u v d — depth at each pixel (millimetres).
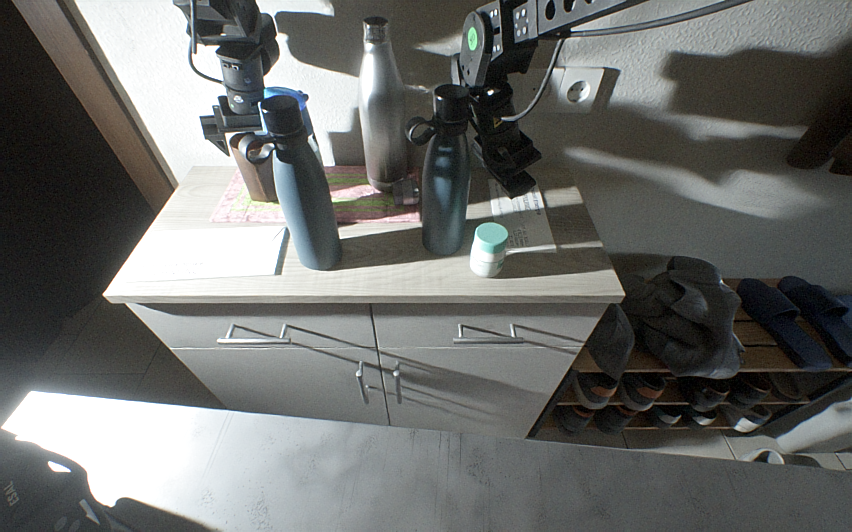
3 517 265
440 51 660
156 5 606
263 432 443
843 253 1054
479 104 498
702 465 425
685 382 1069
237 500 397
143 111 735
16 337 1364
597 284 608
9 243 1314
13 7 1146
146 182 839
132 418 452
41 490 289
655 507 398
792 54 669
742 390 1023
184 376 1415
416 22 627
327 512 391
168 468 417
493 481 412
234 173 796
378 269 624
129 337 1521
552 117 752
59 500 298
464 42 478
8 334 1337
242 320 658
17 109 1225
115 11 612
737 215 947
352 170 800
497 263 584
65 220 1443
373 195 744
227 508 393
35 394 470
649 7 614
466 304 629
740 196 903
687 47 659
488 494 404
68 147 1379
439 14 619
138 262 621
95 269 1597
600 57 670
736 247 1033
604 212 936
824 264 1088
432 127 483
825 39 652
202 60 668
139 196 1666
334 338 705
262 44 571
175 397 1362
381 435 442
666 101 730
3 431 281
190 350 733
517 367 798
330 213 557
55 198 1392
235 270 612
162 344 1502
